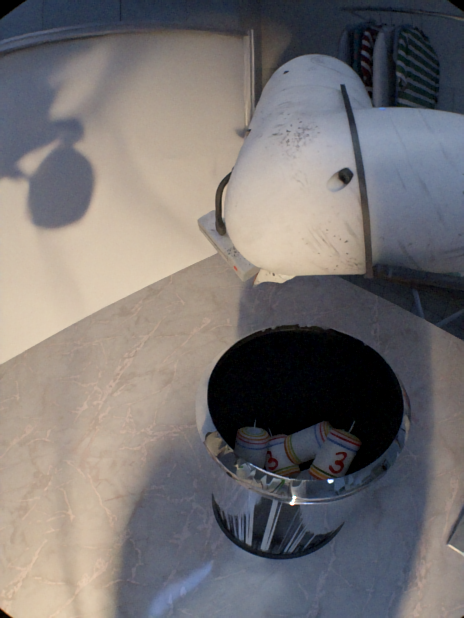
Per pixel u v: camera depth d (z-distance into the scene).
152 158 0.843
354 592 0.355
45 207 0.691
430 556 0.376
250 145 0.169
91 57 0.562
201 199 1.038
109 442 0.600
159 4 0.827
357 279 1.958
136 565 0.404
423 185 0.128
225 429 0.455
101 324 0.894
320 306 0.940
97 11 0.706
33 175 0.628
